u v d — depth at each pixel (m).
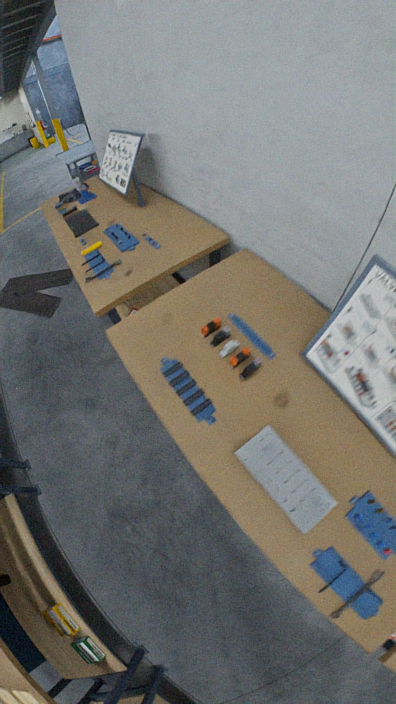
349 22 0.149
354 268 0.618
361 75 0.244
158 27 0.437
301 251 0.767
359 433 0.570
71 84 7.081
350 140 0.388
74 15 0.527
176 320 0.811
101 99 1.104
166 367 0.727
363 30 0.147
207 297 0.850
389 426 0.487
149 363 0.740
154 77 0.680
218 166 0.823
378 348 0.489
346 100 0.319
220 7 0.272
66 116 8.340
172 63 0.564
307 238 0.710
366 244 0.538
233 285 0.868
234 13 0.275
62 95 7.314
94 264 1.003
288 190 0.649
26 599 0.700
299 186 0.606
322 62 0.279
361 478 0.507
